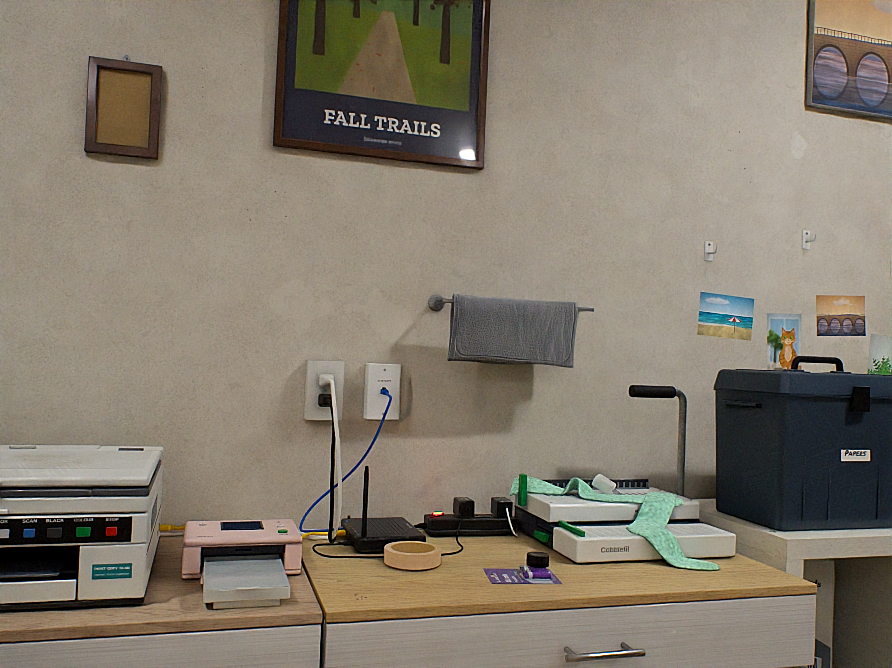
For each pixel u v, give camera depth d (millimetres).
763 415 1519
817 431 1491
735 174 1869
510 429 1691
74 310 1443
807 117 1933
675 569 1360
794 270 1914
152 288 1483
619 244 1775
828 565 1683
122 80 1463
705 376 1836
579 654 1134
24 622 978
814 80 1916
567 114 1742
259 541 1209
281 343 1551
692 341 1827
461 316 1549
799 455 1479
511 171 1700
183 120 1504
